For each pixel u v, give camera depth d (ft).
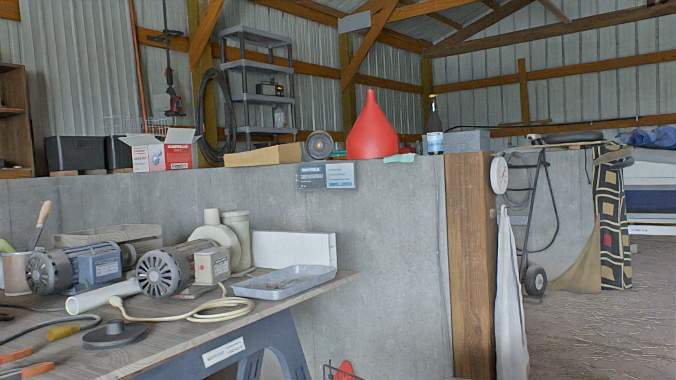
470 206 5.822
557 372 8.733
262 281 4.957
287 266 5.673
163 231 9.224
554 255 14.650
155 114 14.804
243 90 16.036
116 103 13.565
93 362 3.191
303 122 20.255
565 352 9.570
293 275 5.301
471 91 27.622
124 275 5.886
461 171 5.857
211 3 14.788
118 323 3.543
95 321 3.929
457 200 5.908
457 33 27.596
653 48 22.784
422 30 26.716
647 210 15.860
